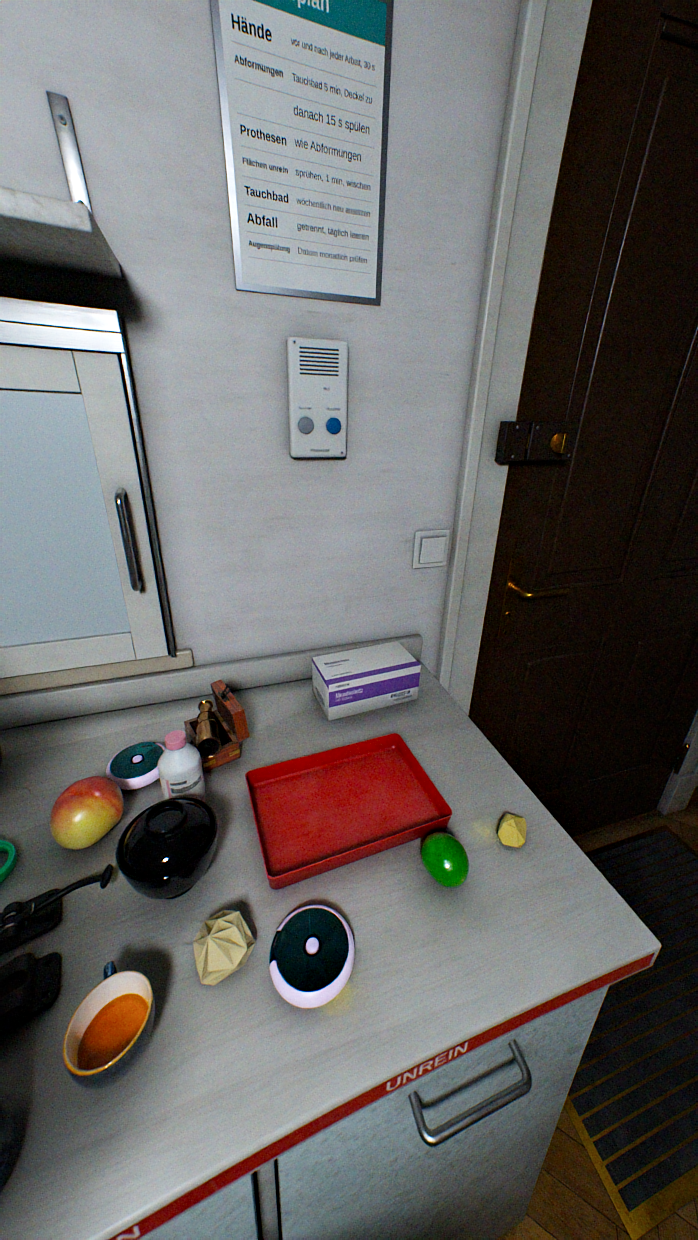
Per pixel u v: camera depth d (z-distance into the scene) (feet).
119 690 2.720
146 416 2.263
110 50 1.784
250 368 2.330
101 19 1.753
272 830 2.036
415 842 2.013
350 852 1.858
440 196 2.309
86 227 1.433
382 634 3.292
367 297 2.369
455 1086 1.723
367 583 3.079
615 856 5.245
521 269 2.529
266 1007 1.468
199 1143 1.229
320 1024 1.434
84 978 1.532
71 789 1.927
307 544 2.823
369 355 2.496
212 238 2.075
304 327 2.337
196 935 1.597
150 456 2.340
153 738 2.555
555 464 3.198
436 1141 1.523
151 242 2.013
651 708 4.910
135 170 1.915
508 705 4.088
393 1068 1.355
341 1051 1.382
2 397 2.014
